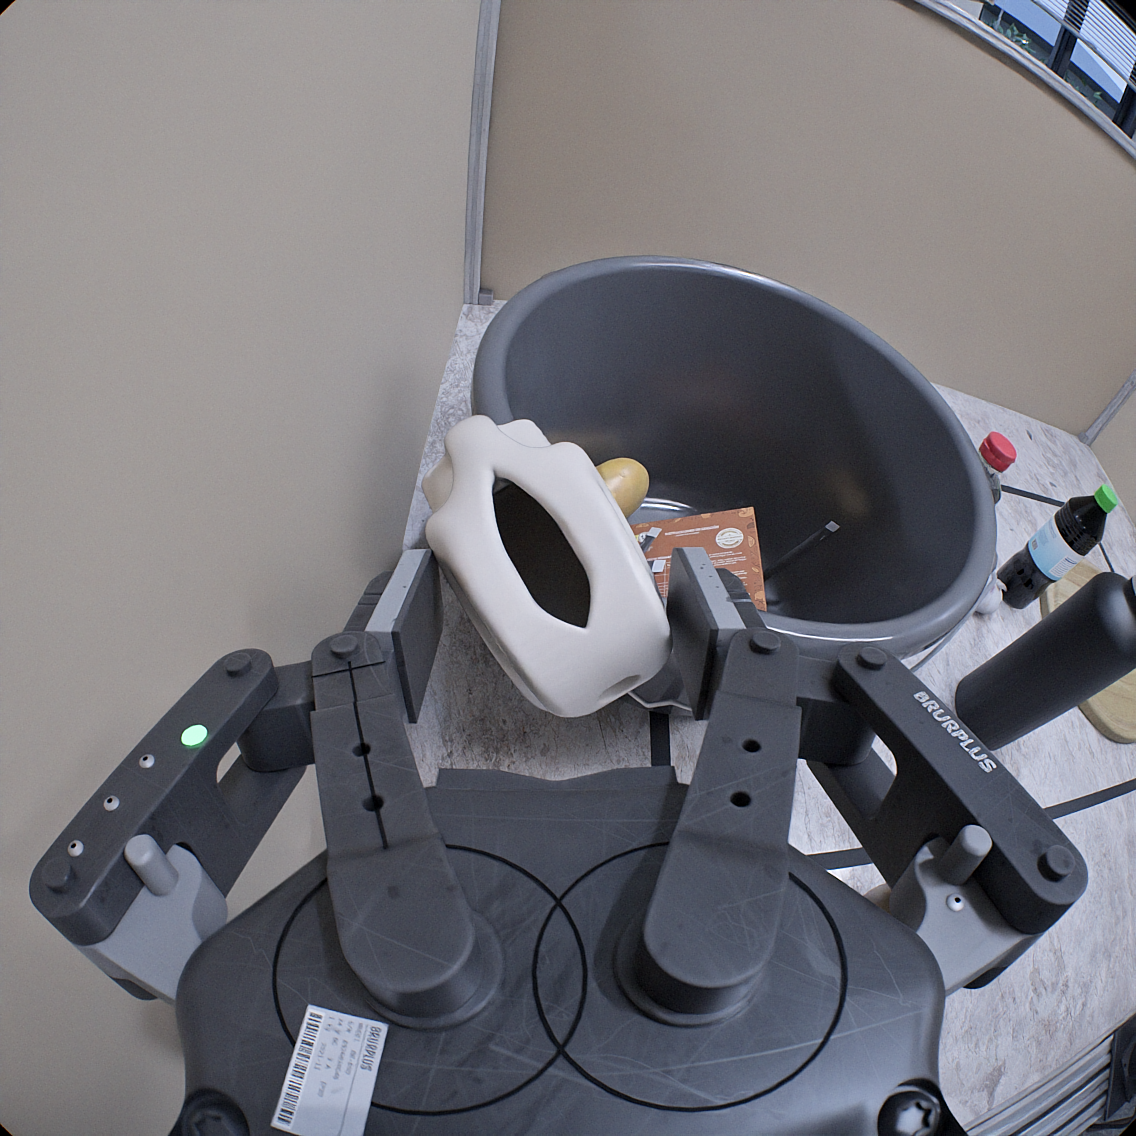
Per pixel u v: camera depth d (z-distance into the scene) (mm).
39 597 85
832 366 425
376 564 417
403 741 66
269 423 202
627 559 114
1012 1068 270
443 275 553
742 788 60
